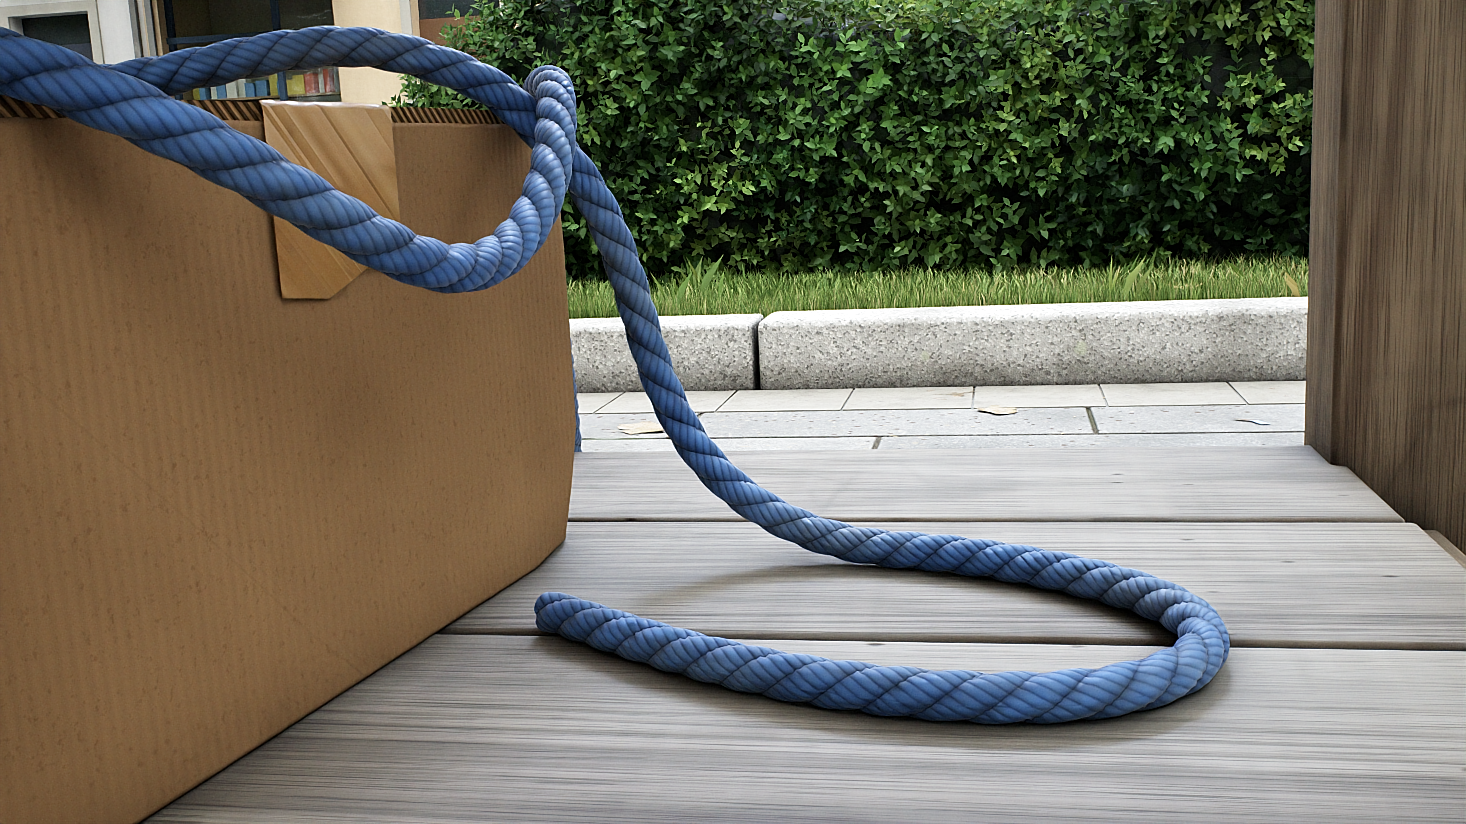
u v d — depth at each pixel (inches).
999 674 11.58
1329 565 15.47
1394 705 11.65
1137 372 91.02
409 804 10.71
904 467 21.24
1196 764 10.74
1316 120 20.68
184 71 14.41
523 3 128.05
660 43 126.12
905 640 13.94
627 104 123.47
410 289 14.04
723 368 95.96
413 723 12.28
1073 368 91.70
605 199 15.89
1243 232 117.80
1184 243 117.97
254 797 10.96
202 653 11.22
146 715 10.65
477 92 15.24
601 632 13.56
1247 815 9.90
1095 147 119.81
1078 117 119.12
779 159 122.59
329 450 12.76
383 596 13.67
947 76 119.50
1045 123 118.46
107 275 10.22
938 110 120.48
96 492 10.13
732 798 10.55
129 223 10.42
